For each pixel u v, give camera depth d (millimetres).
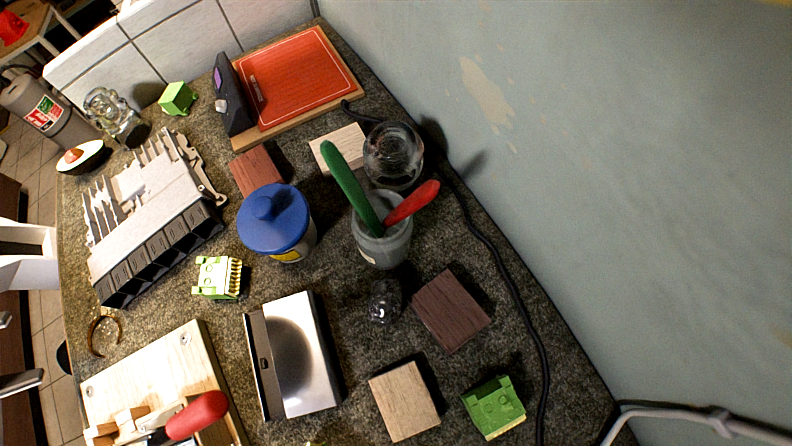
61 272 402
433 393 296
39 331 1262
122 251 348
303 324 308
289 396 285
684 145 117
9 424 929
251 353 311
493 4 183
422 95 352
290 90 437
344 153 376
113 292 331
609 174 173
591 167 184
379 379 291
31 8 1574
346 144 381
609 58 133
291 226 300
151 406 304
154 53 433
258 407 310
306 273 354
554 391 280
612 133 156
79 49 357
